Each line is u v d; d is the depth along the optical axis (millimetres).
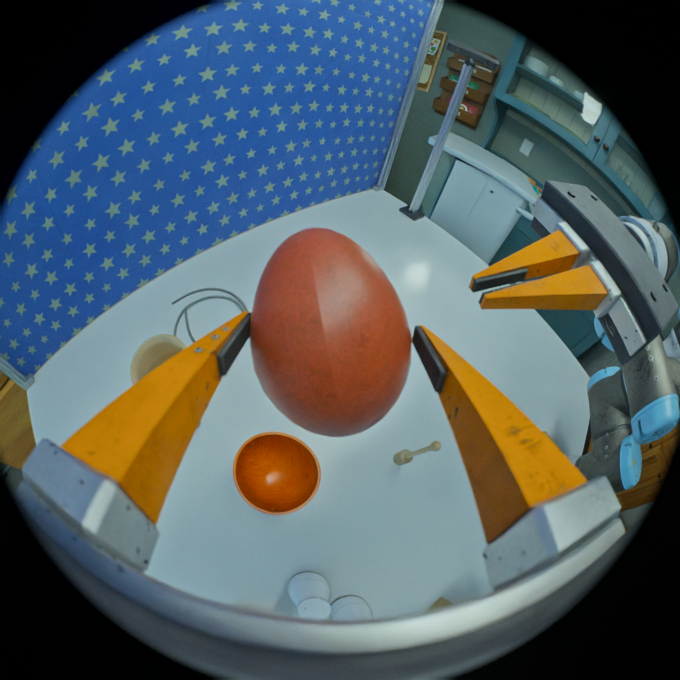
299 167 511
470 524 305
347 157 579
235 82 252
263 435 290
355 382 74
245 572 233
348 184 671
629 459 157
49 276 233
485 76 785
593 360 1051
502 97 711
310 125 429
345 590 238
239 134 349
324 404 76
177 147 288
